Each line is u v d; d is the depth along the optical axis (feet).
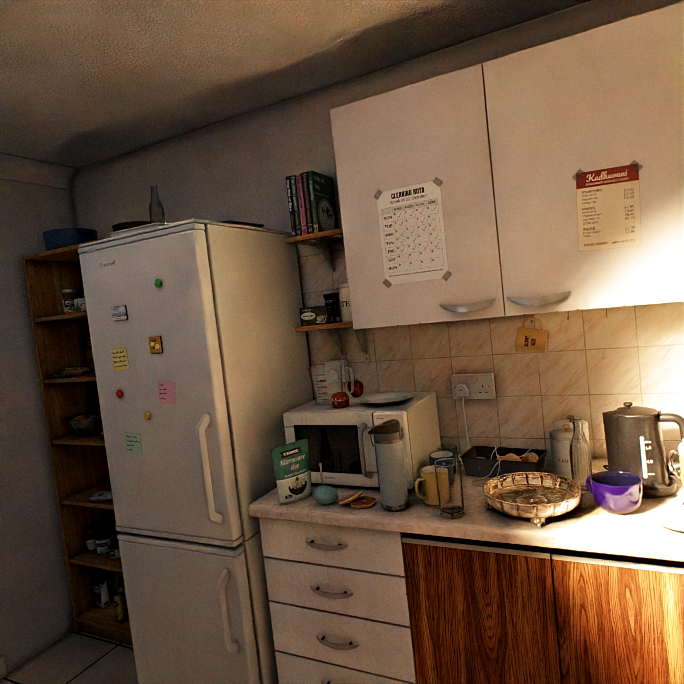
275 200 7.354
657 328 5.439
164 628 6.185
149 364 5.859
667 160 4.392
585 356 5.773
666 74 4.336
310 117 6.982
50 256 8.136
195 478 5.721
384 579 5.084
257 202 7.491
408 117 5.336
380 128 5.480
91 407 9.086
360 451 5.444
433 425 6.142
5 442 7.913
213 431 5.538
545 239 4.876
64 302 8.287
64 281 8.803
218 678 5.872
